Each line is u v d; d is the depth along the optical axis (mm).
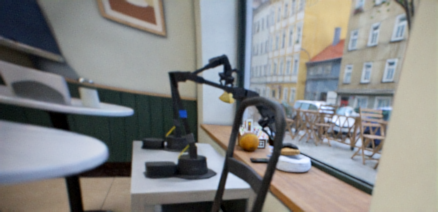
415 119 500
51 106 1326
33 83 1350
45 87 1362
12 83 1336
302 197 942
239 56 2631
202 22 2482
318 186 1092
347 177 1187
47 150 621
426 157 483
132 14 2598
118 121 2772
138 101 2785
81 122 2674
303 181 1138
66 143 700
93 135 2733
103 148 697
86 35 2544
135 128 2845
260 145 1773
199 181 1213
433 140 470
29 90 1353
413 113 504
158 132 2939
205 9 2465
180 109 1194
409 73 511
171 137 1725
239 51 2618
